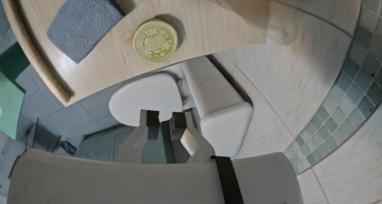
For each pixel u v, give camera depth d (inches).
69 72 7.82
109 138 52.27
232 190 2.43
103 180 2.03
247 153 23.77
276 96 11.84
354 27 2.52
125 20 6.92
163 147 46.07
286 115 10.96
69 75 7.97
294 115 9.83
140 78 27.28
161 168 2.60
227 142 21.46
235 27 8.98
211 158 3.38
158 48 8.21
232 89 19.20
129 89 27.17
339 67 4.47
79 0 4.32
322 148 6.91
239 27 9.02
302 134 9.14
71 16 4.70
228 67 21.57
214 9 7.74
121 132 53.58
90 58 7.81
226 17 8.29
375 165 2.13
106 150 48.53
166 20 7.65
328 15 3.79
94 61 8.08
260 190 2.70
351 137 4.24
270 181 2.92
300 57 7.41
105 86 9.78
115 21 6.05
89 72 8.49
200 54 10.10
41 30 4.76
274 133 13.69
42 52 5.77
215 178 2.71
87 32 5.82
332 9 3.32
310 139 8.22
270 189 2.76
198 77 22.40
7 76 4.86
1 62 5.20
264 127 15.71
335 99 5.31
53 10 4.40
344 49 3.72
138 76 27.87
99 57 8.02
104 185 1.98
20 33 3.50
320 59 5.73
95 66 8.36
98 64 8.35
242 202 2.22
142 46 7.82
